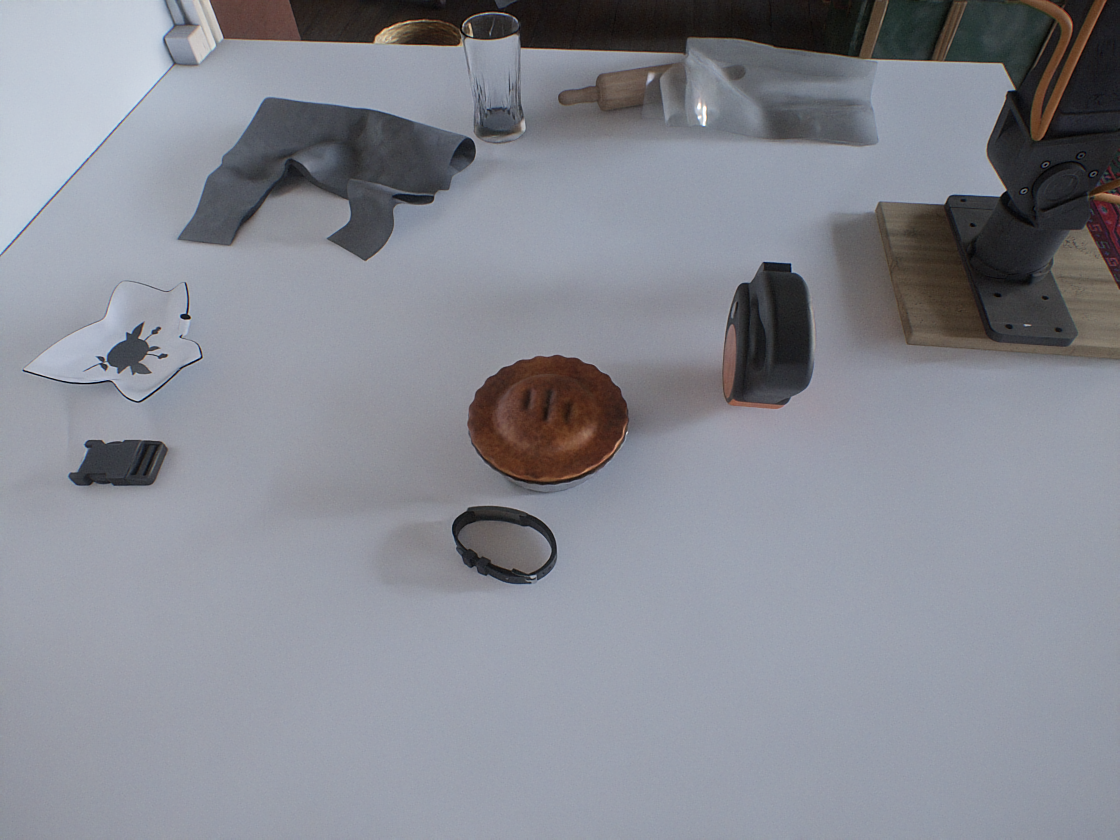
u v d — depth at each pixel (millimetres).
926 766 429
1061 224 587
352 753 442
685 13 2823
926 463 561
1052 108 508
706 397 607
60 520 550
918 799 419
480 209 774
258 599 506
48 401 624
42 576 522
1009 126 586
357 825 418
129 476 560
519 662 474
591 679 466
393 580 512
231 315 684
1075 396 597
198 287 710
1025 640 474
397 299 691
